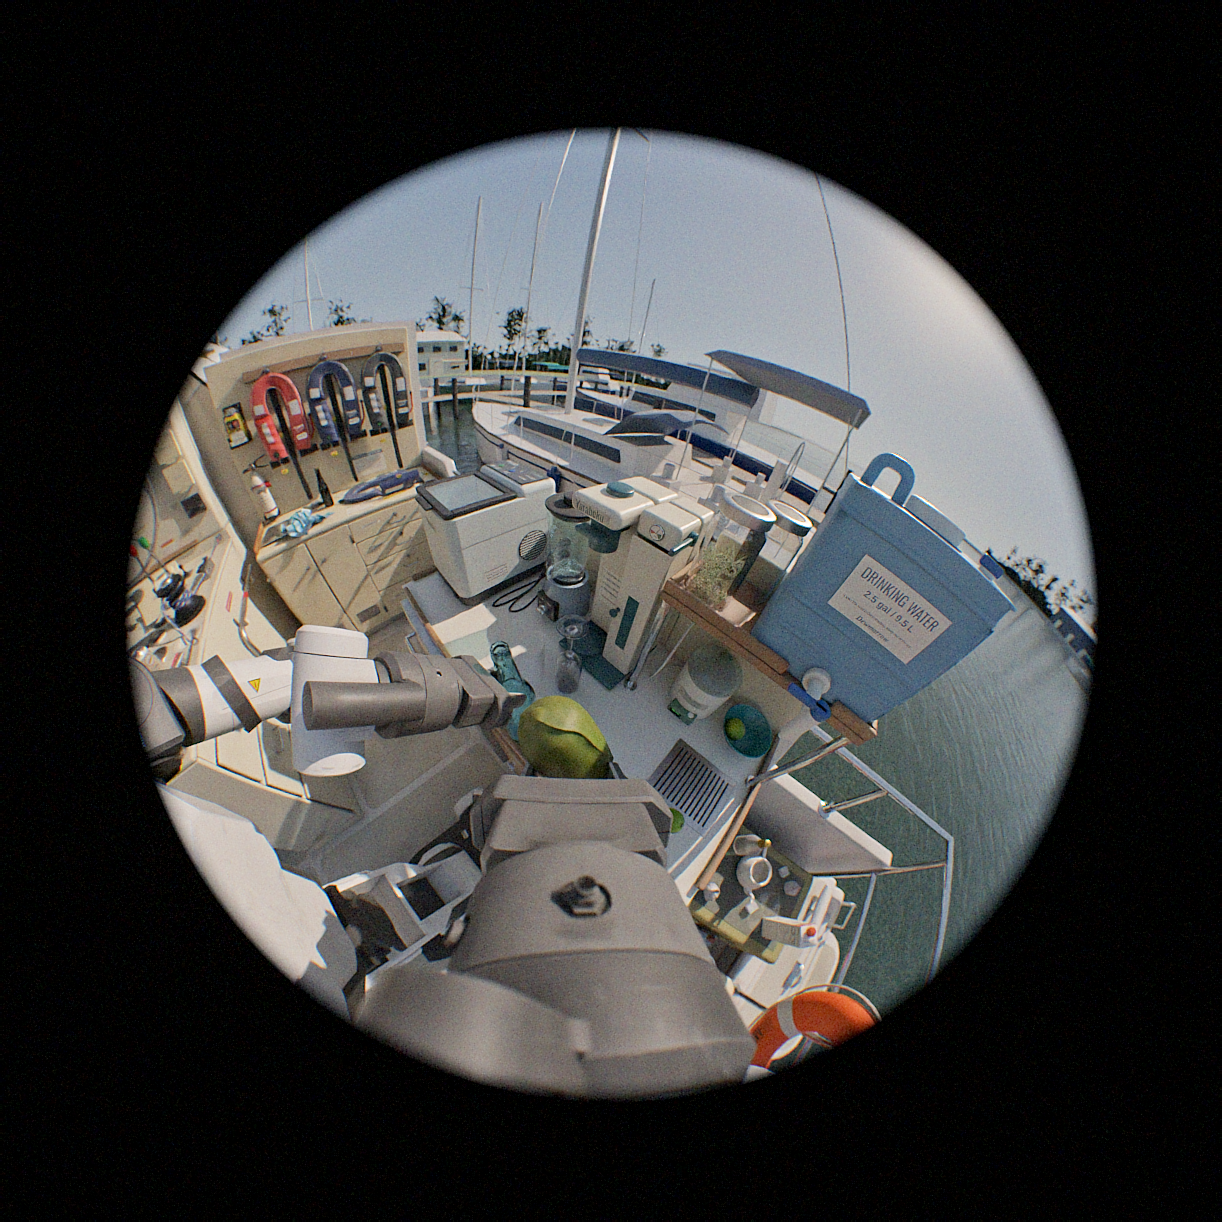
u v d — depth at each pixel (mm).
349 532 1087
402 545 1385
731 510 321
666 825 139
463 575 652
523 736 176
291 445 821
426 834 917
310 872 595
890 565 214
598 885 63
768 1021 283
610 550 484
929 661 211
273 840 465
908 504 214
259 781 414
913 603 207
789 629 331
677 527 390
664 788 507
